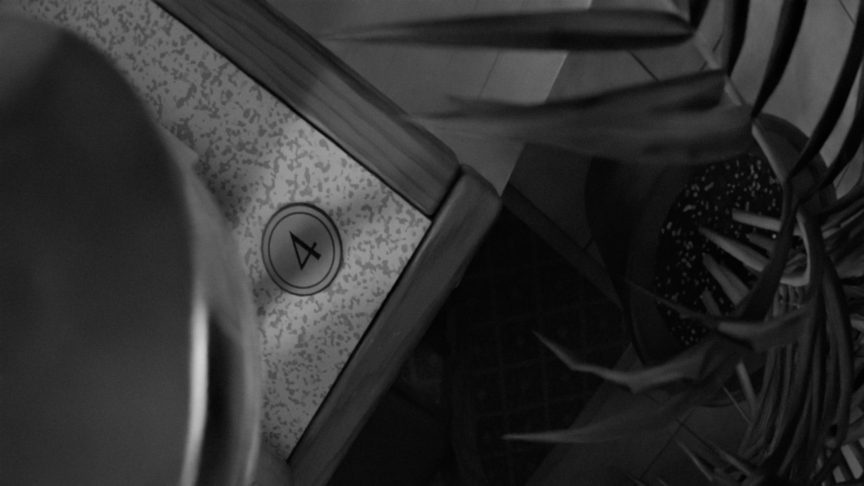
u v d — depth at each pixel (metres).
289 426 0.338
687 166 0.749
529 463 1.235
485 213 0.313
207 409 0.061
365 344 0.328
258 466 0.308
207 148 0.295
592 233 1.062
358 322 0.324
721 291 0.808
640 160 0.107
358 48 0.422
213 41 0.282
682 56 1.042
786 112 1.080
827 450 1.127
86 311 0.054
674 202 0.768
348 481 0.656
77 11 0.271
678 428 1.243
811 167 0.746
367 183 0.306
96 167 0.059
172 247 0.061
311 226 0.308
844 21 1.036
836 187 1.128
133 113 0.063
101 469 0.052
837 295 0.212
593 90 1.050
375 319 0.327
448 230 0.314
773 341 0.133
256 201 0.304
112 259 0.057
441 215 0.314
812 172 0.751
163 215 0.061
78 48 0.064
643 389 0.137
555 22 0.107
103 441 0.053
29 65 0.060
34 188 0.054
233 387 0.075
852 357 0.179
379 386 0.334
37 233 0.053
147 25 0.277
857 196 0.183
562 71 1.038
